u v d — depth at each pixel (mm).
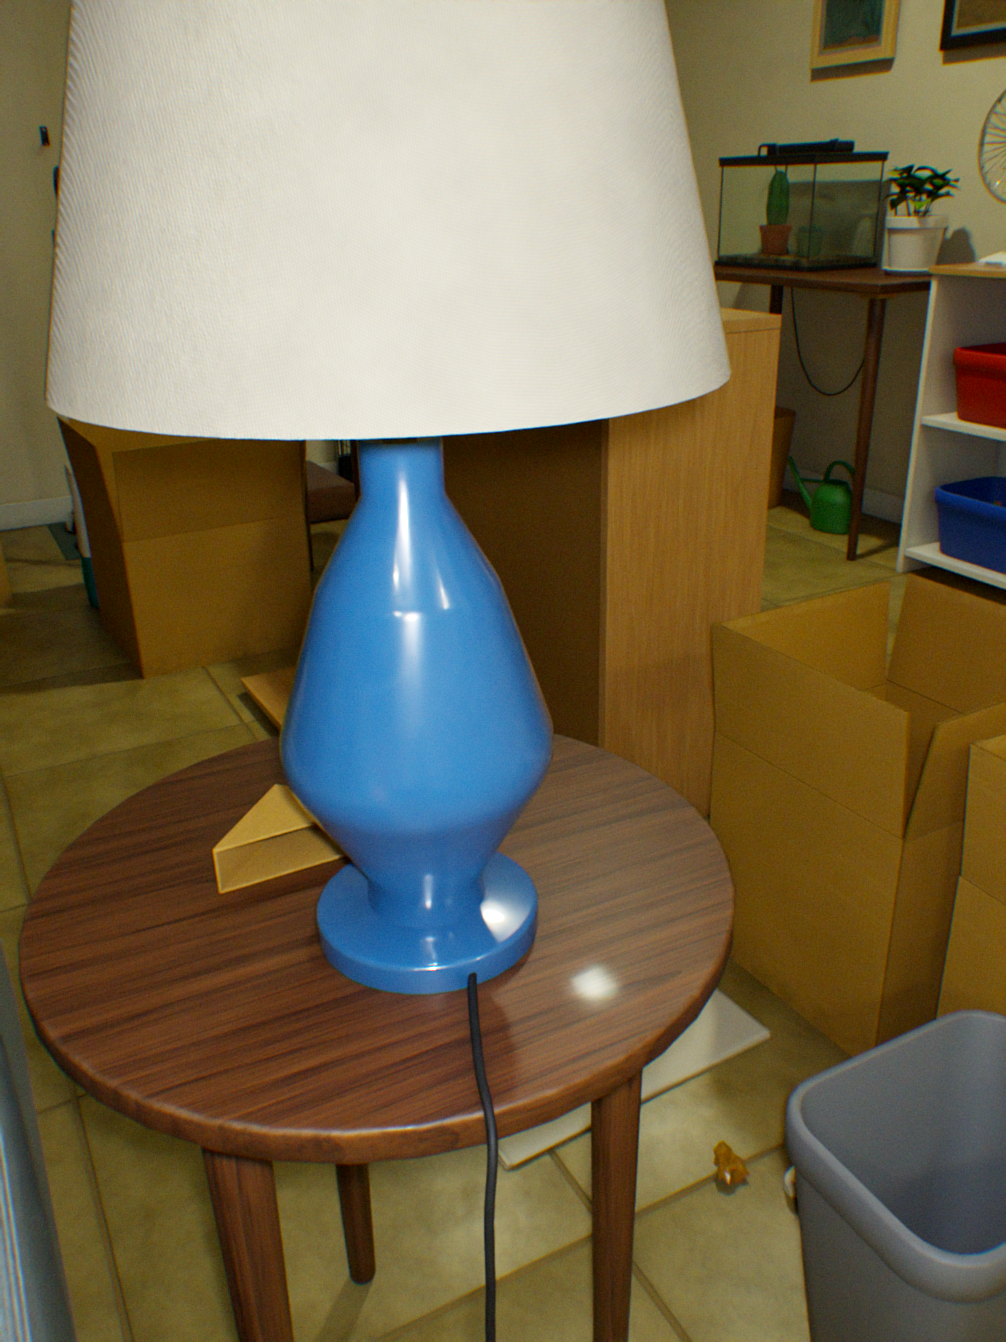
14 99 3229
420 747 563
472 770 572
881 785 1204
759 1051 1364
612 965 646
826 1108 923
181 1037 599
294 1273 1097
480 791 575
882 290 2774
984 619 1438
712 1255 1105
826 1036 1385
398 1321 1048
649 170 442
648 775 854
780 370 3784
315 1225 1148
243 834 725
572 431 1630
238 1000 626
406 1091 559
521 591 1883
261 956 661
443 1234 1135
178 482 2343
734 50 3670
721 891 712
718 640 1382
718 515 1666
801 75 3436
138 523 2339
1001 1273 763
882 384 3399
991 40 2817
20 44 3191
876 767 1201
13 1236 491
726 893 710
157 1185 1199
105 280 432
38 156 3305
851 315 3453
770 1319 1042
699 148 3920
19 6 3160
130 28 407
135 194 415
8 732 2231
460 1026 602
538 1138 1239
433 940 638
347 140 389
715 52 3751
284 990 633
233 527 2454
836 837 1292
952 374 2849
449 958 626
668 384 454
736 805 1446
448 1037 594
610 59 422
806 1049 1365
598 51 418
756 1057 1355
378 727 563
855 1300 866
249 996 629
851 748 1227
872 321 2861
